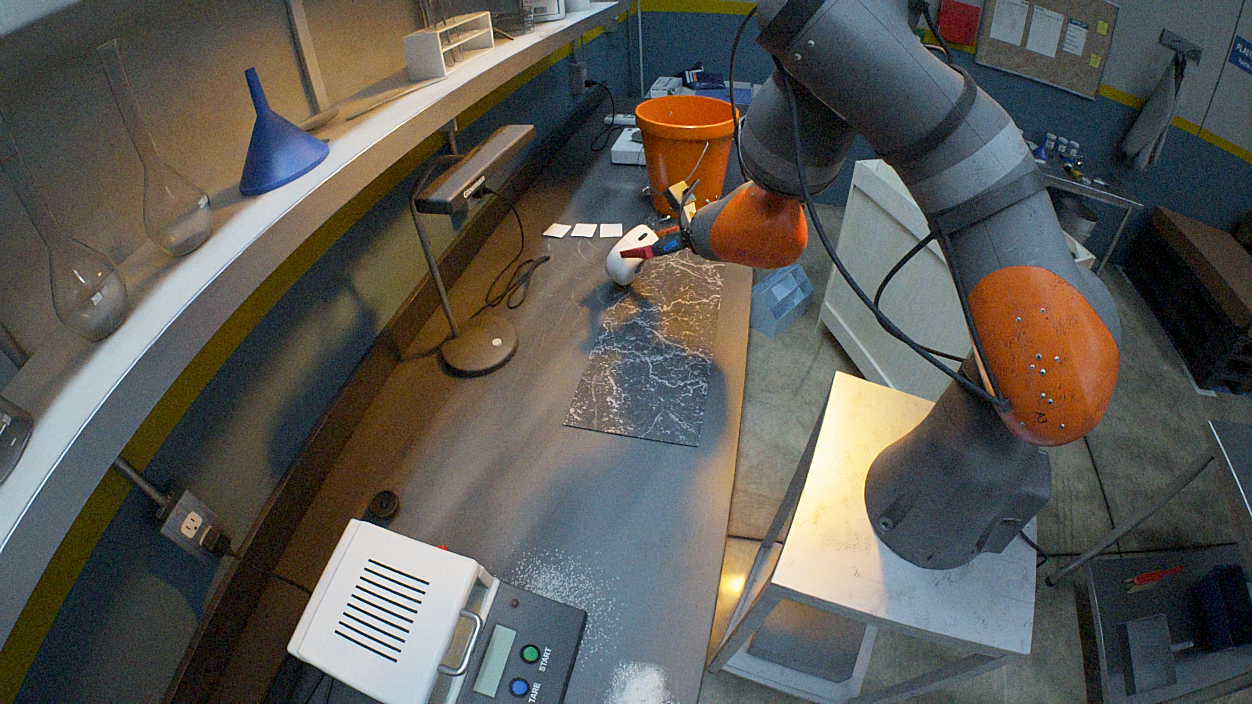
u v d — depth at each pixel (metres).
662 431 0.813
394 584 0.490
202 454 0.517
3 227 0.225
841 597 0.578
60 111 0.260
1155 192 2.102
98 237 0.342
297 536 0.675
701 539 0.673
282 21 0.525
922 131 0.355
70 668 0.258
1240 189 1.703
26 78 0.210
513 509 0.722
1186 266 1.834
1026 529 0.594
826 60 0.351
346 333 0.818
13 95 0.202
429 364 0.954
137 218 0.390
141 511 0.410
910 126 0.358
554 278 1.134
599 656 0.556
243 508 0.590
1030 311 0.340
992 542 0.567
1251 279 1.490
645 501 0.724
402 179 0.910
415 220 0.783
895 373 1.692
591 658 0.555
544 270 1.158
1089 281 0.353
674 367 0.914
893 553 0.612
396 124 0.513
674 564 0.648
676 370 0.909
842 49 0.336
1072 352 0.317
